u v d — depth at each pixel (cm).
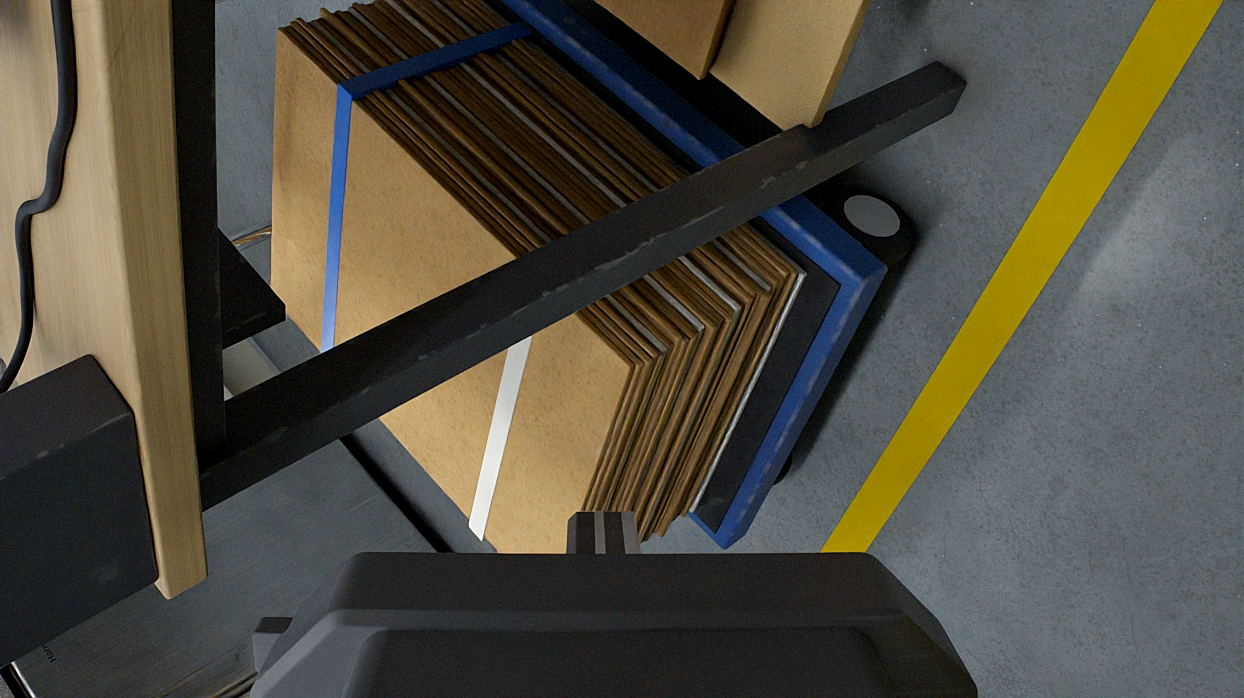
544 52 132.4
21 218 55.4
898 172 126.1
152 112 44.2
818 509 158.3
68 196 50.1
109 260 49.3
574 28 130.8
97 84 42.0
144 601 219.9
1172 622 123.4
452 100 123.0
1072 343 119.0
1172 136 102.0
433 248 119.8
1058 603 134.4
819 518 158.9
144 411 55.8
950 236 124.7
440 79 124.5
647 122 125.8
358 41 125.2
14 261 62.8
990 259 122.2
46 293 60.0
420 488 245.4
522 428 121.8
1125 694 132.2
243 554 231.4
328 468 249.0
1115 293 113.0
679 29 106.1
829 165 104.3
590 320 107.0
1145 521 121.0
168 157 46.3
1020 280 120.4
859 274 114.4
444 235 117.2
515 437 123.6
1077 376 120.1
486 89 125.7
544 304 84.5
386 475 255.2
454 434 133.2
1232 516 112.9
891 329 136.1
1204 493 114.3
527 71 128.7
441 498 240.1
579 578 20.1
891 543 150.8
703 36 104.4
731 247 117.4
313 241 139.0
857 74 124.5
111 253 48.7
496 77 126.7
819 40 98.9
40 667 206.2
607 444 113.3
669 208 92.7
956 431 135.2
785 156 100.4
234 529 234.5
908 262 130.2
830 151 102.5
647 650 18.2
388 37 127.7
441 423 134.4
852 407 145.8
